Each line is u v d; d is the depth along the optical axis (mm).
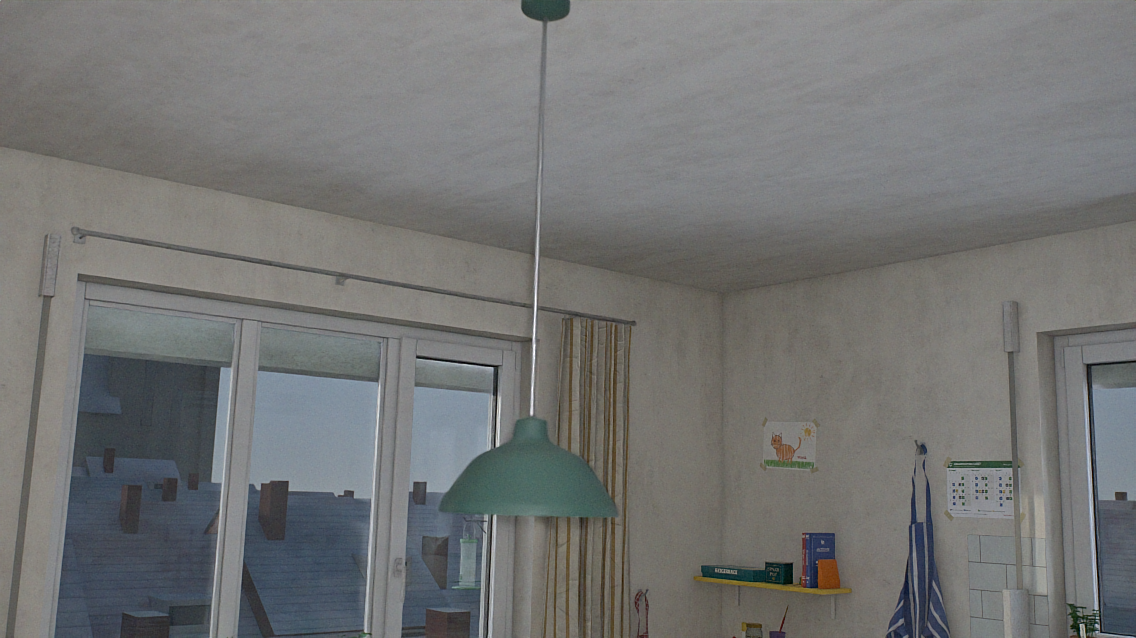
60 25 2317
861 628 4265
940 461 4081
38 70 2575
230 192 3595
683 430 4831
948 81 2480
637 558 4573
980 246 4036
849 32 2238
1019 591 3708
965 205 3494
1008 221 3673
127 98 2745
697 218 3753
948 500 4033
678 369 4854
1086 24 2169
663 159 3111
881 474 4281
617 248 4240
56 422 3184
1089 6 2092
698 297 4989
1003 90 2524
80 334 3368
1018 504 3784
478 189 3474
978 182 3243
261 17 2248
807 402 4620
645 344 4741
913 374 4222
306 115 2831
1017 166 3081
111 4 2208
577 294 4524
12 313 3141
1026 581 3756
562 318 4368
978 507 3933
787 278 4714
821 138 2893
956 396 4062
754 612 4707
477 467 1908
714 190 3408
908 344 4257
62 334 3221
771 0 2105
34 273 3191
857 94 2575
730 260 4394
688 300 4944
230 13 2234
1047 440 3808
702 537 4832
